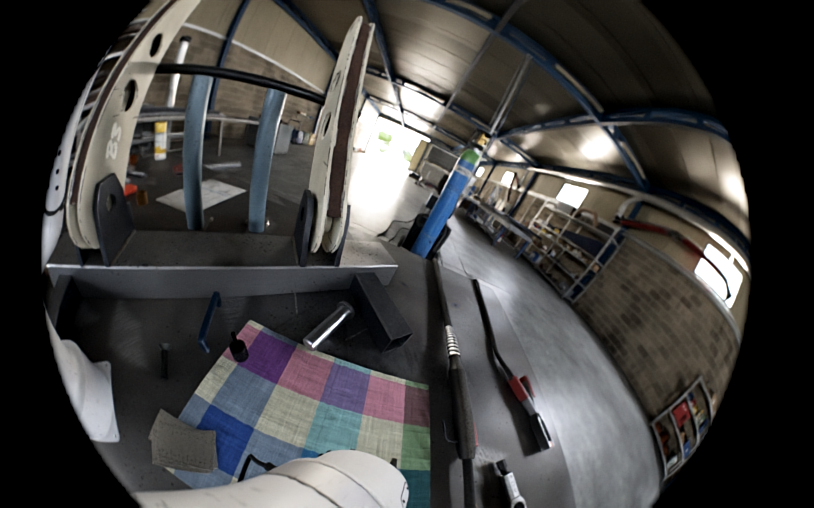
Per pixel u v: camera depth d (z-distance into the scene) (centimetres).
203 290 25.7
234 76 22.5
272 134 34.9
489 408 33.0
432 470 20.1
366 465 8.1
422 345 42.1
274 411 19.7
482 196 1389.6
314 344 28.9
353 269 43.6
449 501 16.0
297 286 37.8
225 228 43.4
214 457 10.6
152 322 17.2
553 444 24.6
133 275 15.4
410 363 36.7
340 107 29.0
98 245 9.3
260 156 36.3
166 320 19.3
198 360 18.8
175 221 34.8
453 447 24.2
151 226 28.6
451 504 15.6
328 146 29.8
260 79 26.0
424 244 208.6
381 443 21.9
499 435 27.8
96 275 9.4
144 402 9.1
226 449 12.4
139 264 16.1
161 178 43.4
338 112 28.9
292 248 38.6
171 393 12.9
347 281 45.2
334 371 29.0
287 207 68.4
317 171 34.6
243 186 67.0
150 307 18.4
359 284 42.7
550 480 18.9
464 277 84.0
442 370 38.1
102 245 9.7
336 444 19.5
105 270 10.9
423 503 15.3
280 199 71.4
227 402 17.1
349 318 38.7
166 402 11.6
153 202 33.9
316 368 27.9
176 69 13.5
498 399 35.7
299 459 6.5
